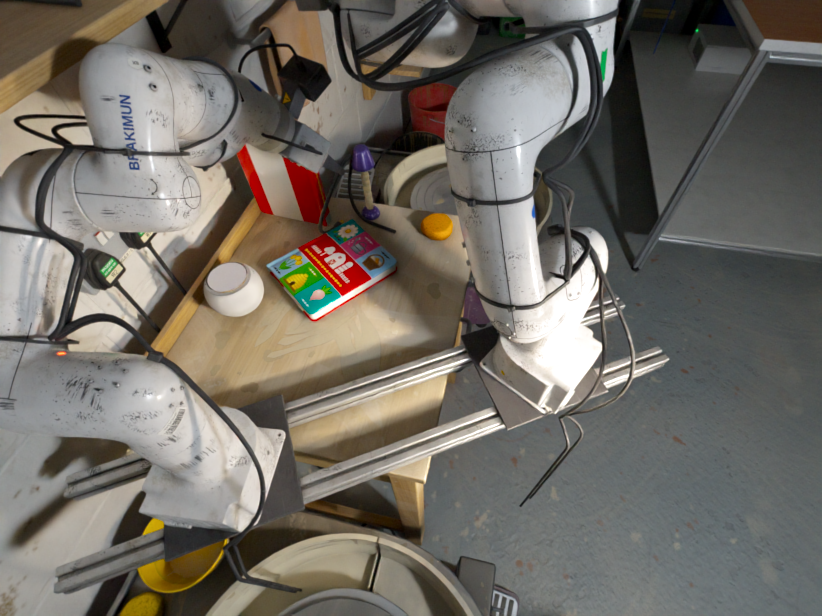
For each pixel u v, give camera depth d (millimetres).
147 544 561
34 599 684
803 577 1187
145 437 397
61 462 689
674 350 1613
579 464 1369
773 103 2206
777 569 1198
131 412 376
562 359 620
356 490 1325
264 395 711
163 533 564
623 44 2769
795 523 1266
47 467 667
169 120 393
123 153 370
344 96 1535
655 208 2078
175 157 408
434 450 635
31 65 380
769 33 1120
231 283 741
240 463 536
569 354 626
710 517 1277
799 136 2033
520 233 358
